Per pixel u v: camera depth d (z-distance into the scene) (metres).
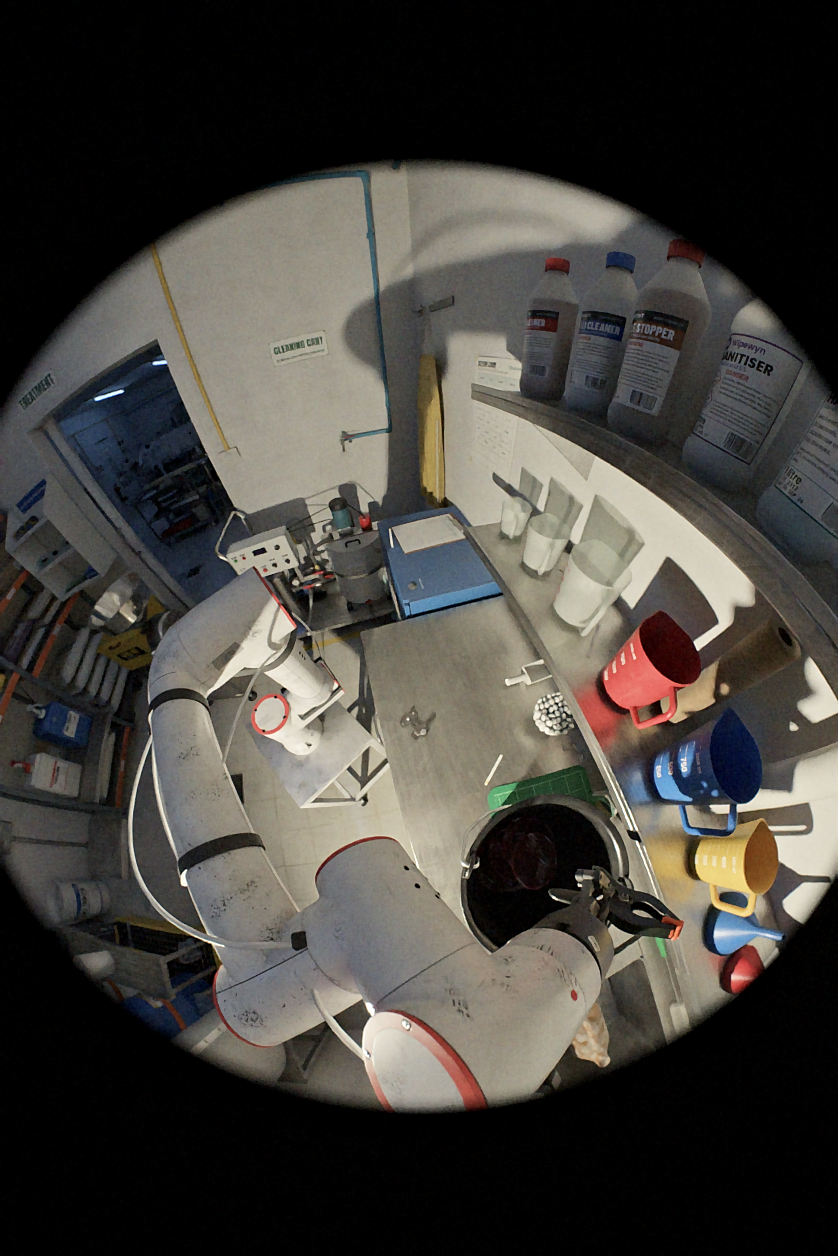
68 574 1.095
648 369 0.162
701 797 0.214
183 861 0.127
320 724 0.810
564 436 0.252
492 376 0.610
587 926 0.122
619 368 0.223
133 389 3.211
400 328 0.897
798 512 0.091
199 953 0.645
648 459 0.168
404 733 0.736
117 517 1.168
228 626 0.298
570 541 0.607
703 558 0.293
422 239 0.466
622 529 0.441
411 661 0.866
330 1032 0.507
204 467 2.923
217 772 0.206
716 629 0.297
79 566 1.131
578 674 0.427
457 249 0.389
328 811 1.308
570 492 0.546
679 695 0.320
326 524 1.781
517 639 0.893
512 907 0.408
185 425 4.138
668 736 0.346
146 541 3.400
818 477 0.066
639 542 0.411
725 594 0.270
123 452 3.772
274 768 0.744
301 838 1.215
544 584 0.549
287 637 0.399
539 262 0.253
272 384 0.958
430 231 0.406
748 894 0.160
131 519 4.308
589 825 0.393
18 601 0.847
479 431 0.817
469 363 0.686
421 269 0.597
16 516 0.615
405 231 0.478
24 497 0.594
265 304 0.626
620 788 0.305
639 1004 0.254
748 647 0.203
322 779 0.728
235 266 0.427
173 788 0.167
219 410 0.952
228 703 1.693
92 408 2.519
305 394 1.062
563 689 0.420
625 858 0.313
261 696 1.723
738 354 0.080
